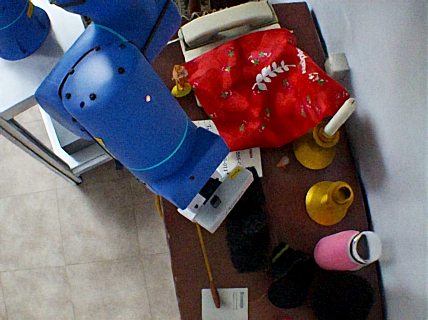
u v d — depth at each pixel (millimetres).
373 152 816
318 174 884
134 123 431
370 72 761
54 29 935
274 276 801
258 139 858
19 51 897
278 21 974
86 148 1511
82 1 429
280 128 864
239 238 740
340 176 883
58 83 478
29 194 1617
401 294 744
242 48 876
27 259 1553
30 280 1532
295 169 886
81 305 1514
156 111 443
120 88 400
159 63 943
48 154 1241
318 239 851
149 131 448
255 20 872
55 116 511
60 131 1421
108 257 1563
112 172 1643
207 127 895
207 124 897
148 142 456
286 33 856
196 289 825
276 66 833
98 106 401
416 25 555
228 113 861
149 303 1522
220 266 837
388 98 707
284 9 984
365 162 865
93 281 1539
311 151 878
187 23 970
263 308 816
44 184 1628
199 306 816
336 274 824
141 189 1628
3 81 902
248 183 557
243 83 858
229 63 863
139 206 1612
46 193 1619
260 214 773
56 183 1630
